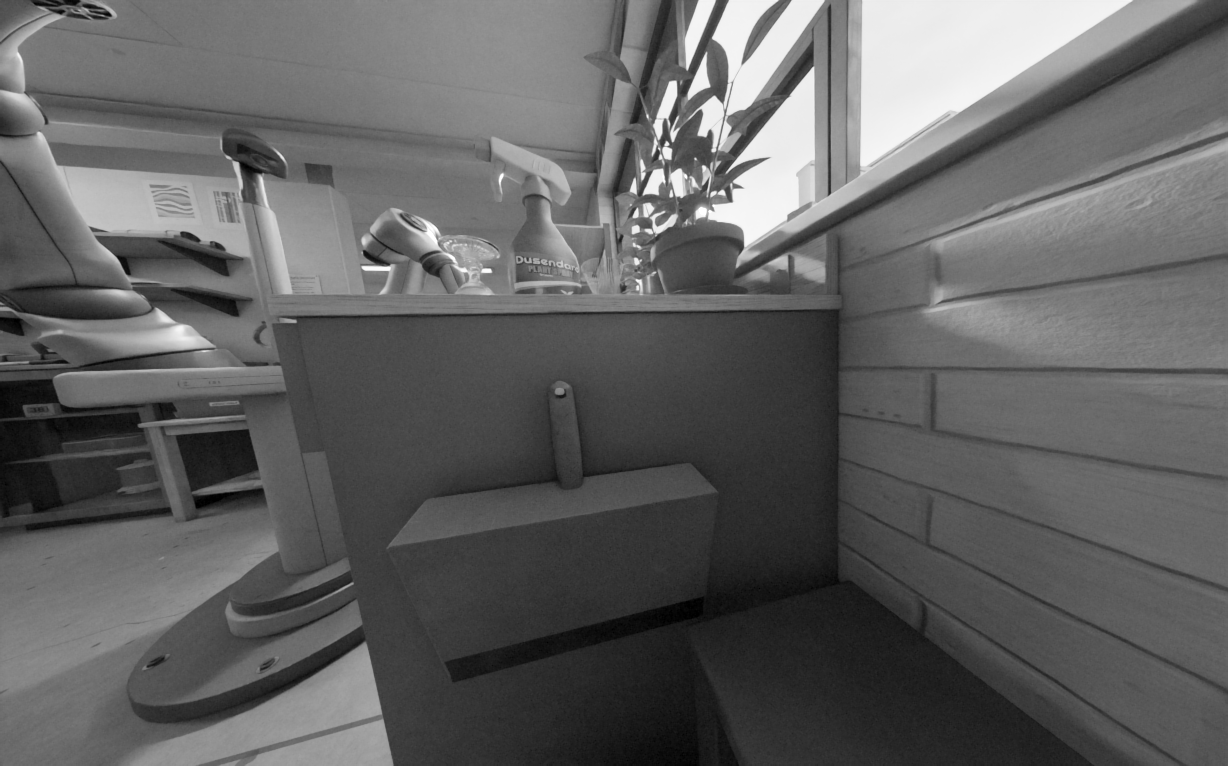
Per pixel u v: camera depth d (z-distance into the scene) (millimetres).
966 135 171
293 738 391
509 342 214
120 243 1155
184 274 1338
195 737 398
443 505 194
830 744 145
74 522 1049
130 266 1294
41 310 383
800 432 283
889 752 141
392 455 204
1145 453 138
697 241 270
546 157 1522
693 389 252
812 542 300
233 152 532
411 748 227
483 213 2052
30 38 903
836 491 300
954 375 203
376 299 189
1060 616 168
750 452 272
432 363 204
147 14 860
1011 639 189
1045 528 170
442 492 214
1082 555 159
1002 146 171
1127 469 143
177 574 742
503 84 1127
